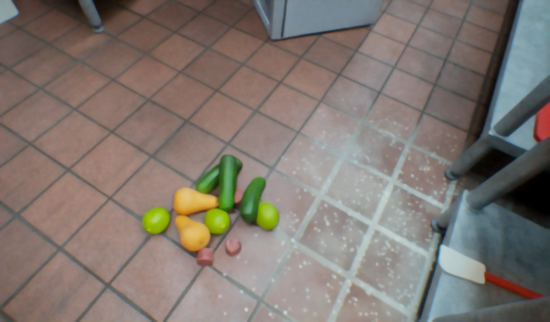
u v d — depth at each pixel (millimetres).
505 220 695
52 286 712
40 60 1090
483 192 660
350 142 983
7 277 716
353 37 1266
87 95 1019
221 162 818
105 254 757
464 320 480
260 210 785
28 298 696
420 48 1255
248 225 818
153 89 1050
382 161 952
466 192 725
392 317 721
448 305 592
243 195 801
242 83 1091
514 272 634
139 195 844
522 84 850
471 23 1370
